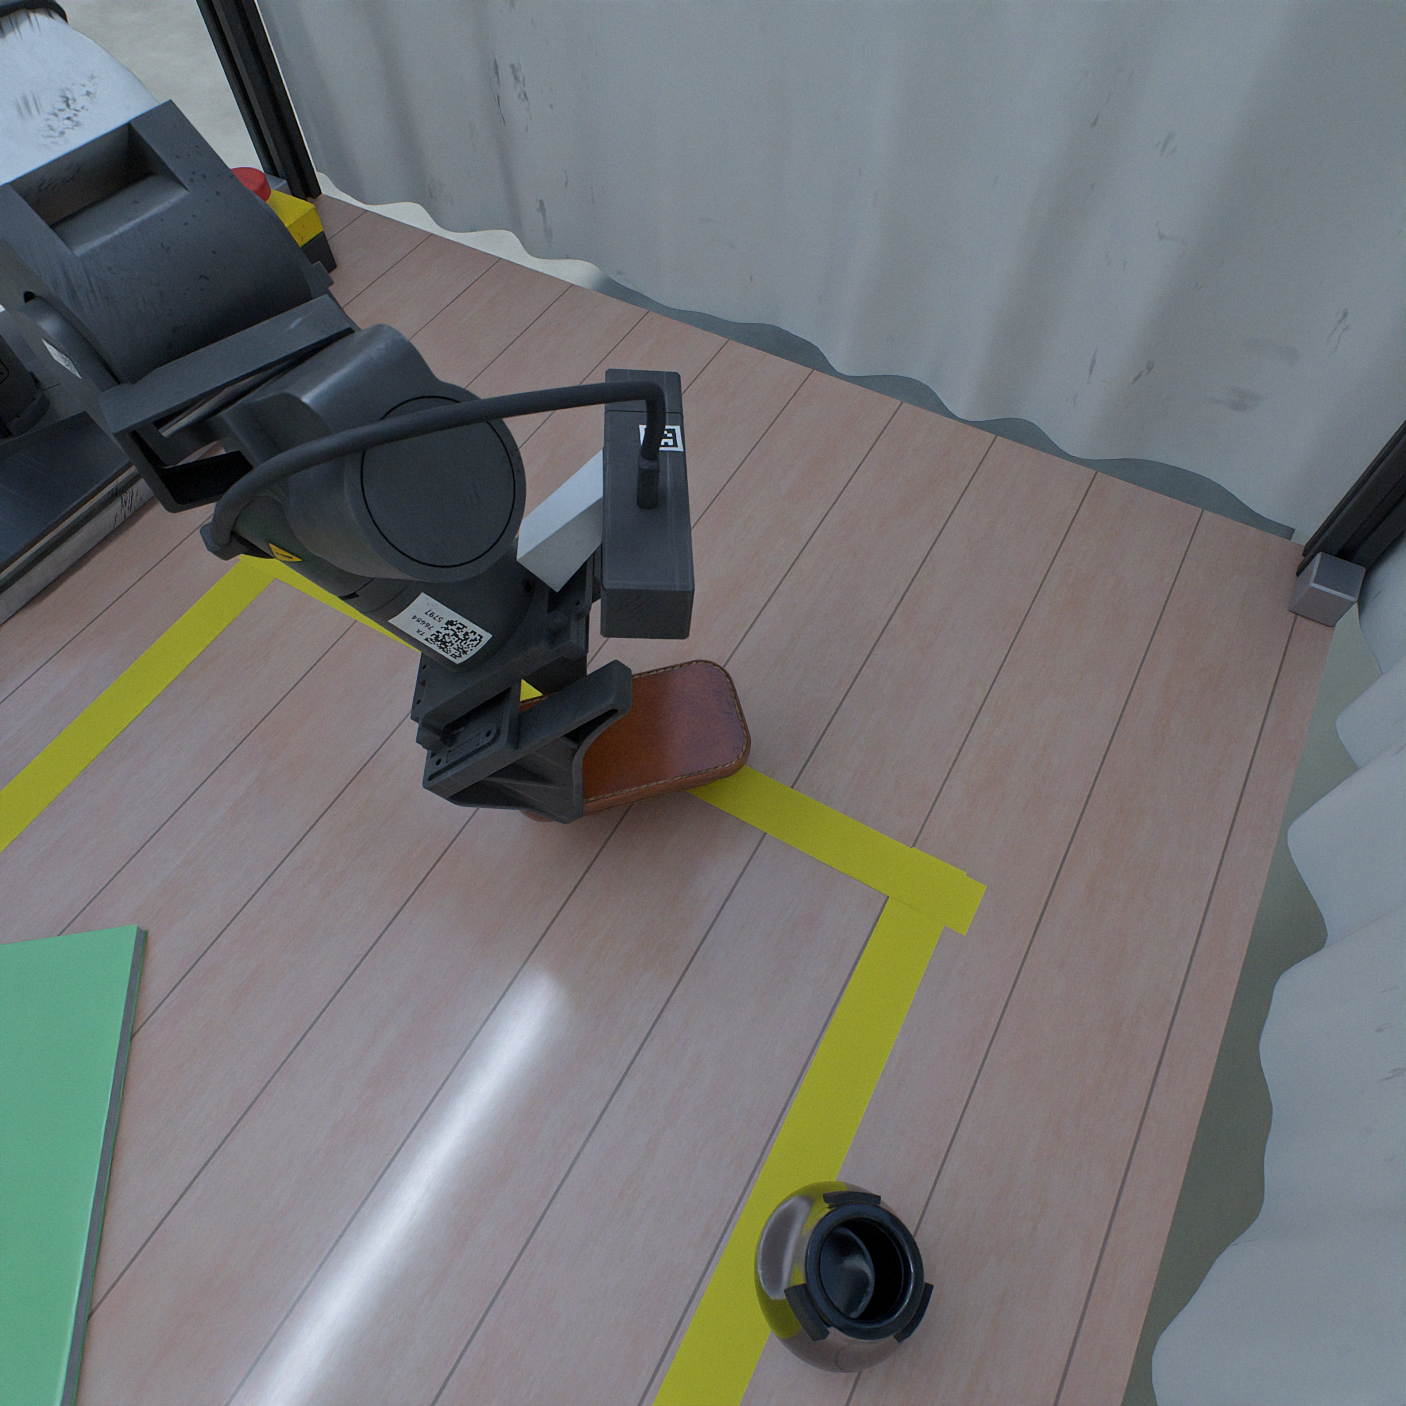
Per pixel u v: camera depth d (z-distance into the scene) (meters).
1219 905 0.482
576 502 0.343
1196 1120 0.429
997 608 0.584
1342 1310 0.294
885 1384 0.379
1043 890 0.488
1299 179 0.482
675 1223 0.410
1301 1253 0.342
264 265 0.293
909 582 0.595
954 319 0.637
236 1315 0.394
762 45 0.569
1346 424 0.550
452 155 0.744
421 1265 0.403
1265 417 0.587
